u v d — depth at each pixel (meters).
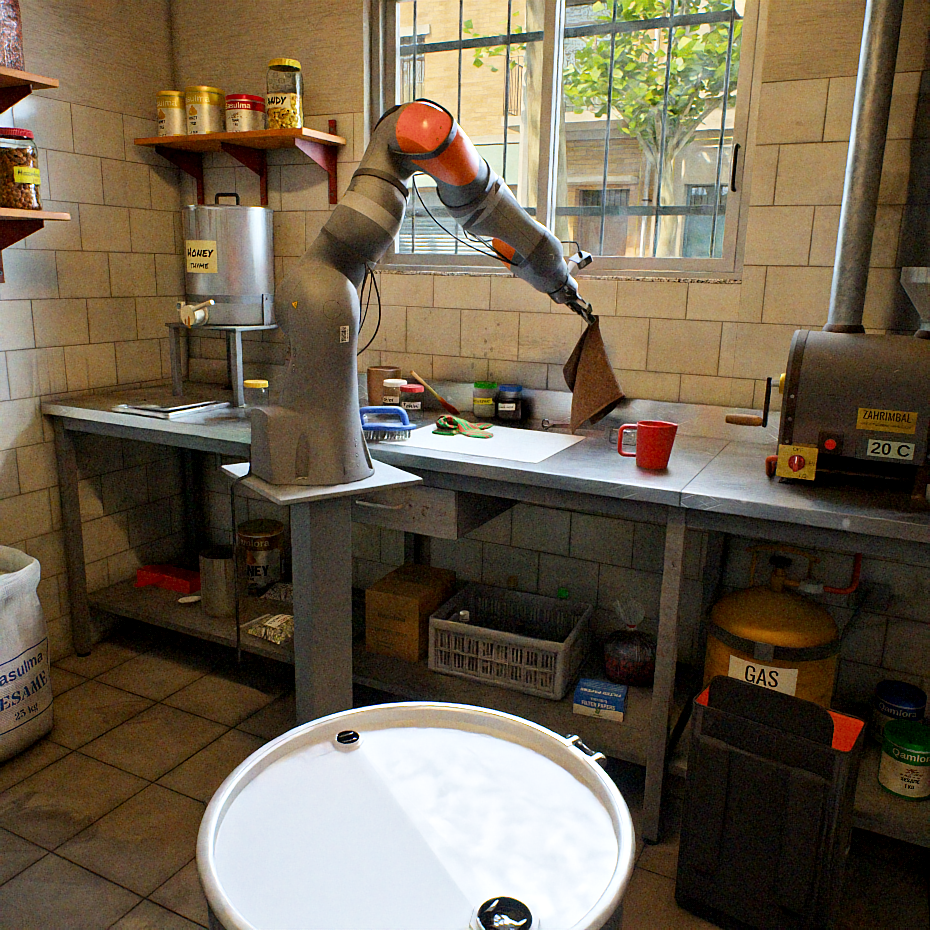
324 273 1.670
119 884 1.799
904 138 1.970
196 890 1.787
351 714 1.111
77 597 2.767
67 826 1.978
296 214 2.801
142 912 1.723
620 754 1.997
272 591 2.811
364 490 1.710
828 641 1.882
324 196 2.737
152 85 2.842
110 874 1.827
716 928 1.717
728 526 1.736
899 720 1.890
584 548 2.559
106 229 2.750
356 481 1.754
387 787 0.987
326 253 1.731
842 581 2.233
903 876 1.879
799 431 1.805
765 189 2.130
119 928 1.680
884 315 2.064
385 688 2.290
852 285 1.811
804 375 1.783
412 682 2.295
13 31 2.180
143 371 2.962
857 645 2.248
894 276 2.037
